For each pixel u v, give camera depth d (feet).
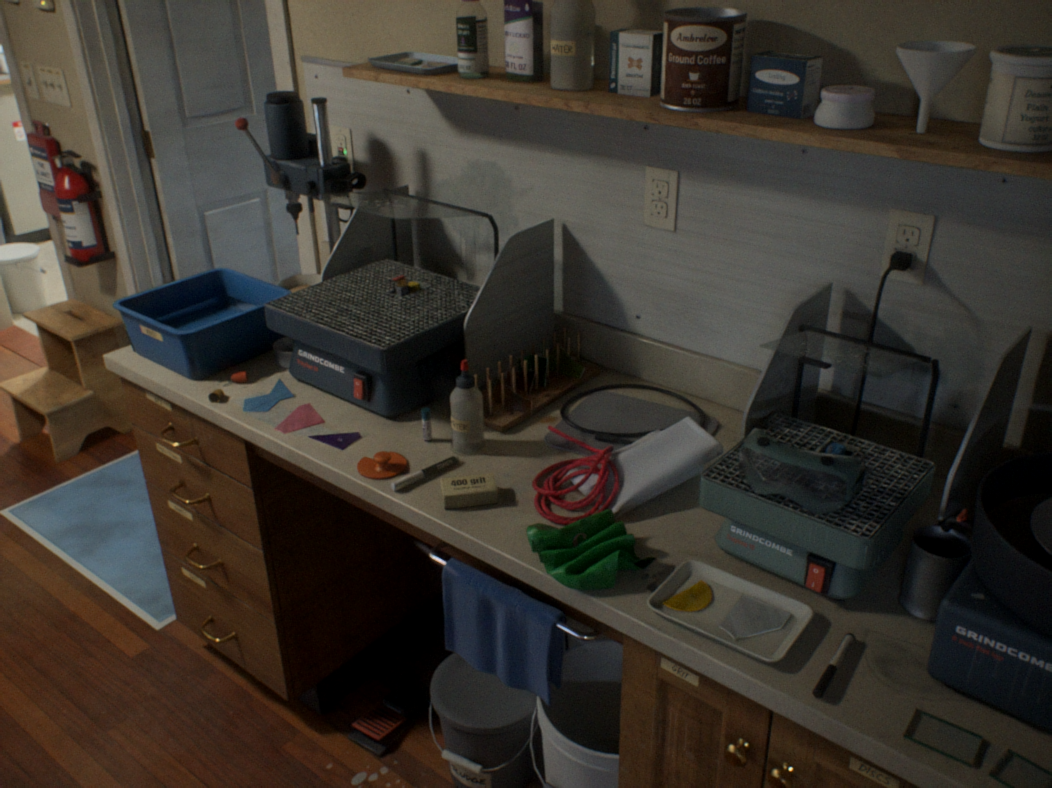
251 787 7.150
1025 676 3.762
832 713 3.949
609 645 6.674
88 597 9.092
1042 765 3.717
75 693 8.023
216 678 8.129
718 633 4.352
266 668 7.450
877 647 4.279
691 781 4.733
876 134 4.583
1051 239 4.700
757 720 4.289
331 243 7.255
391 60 6.628
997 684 3.852
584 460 5.454
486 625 5.128
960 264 5.011
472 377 5.635
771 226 5.607
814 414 5.829
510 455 5.751
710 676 4.277
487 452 5.787
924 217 5.026
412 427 6.070
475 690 6.851
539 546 4.807
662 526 5.094
